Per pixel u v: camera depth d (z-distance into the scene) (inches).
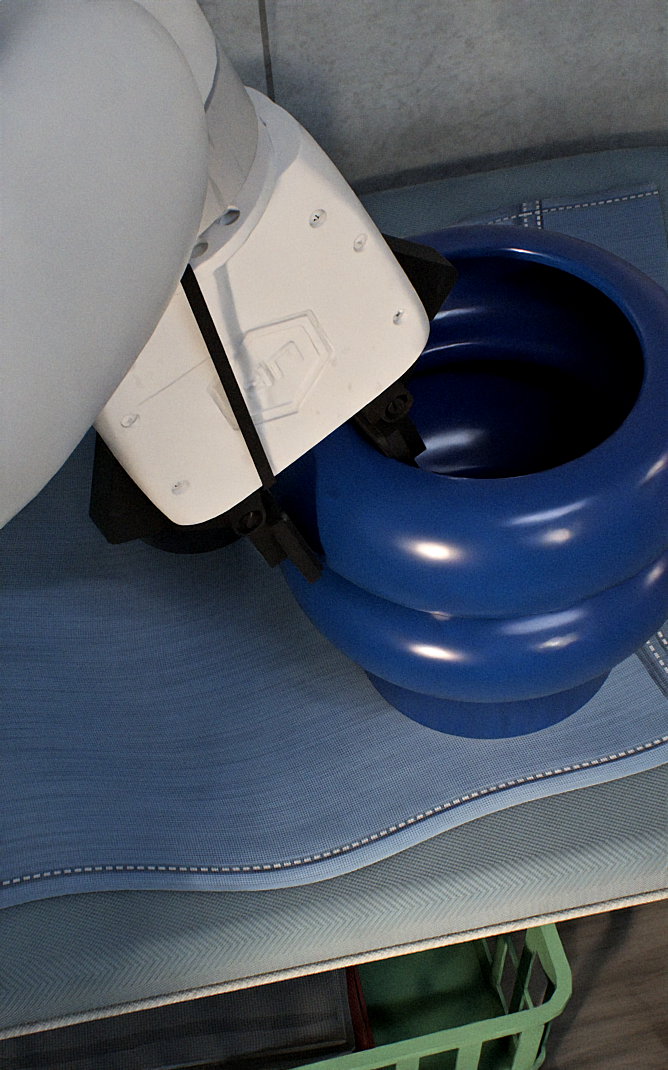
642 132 40.61
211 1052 41.67
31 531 34.53
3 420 14.94
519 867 30.16
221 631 33.00
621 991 44.57
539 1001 44.55
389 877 30.14
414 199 39.04
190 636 32.98
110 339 16.04
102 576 33.84
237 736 31.73
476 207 38.79
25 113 15.07
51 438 15.59
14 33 15.48
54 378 15.36
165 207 16.46
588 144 40.57
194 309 22.02
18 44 15.37
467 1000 44.54
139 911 30.06
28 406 15.15
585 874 30.20
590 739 31.23
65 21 15.73
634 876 30.36
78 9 15.90
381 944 30.37
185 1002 42.38
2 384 14.83
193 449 23.94
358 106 38.73
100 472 25.03
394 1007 44.55
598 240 37.86
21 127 15.01
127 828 30.79
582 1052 43.76
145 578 33.76
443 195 39.06
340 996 42.37
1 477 15.20
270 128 22.58
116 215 15.83
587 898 30.54
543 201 38.60
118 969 29.67
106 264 15.77
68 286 15.35
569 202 38.53
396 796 30.83
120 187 15.85
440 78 38.61
